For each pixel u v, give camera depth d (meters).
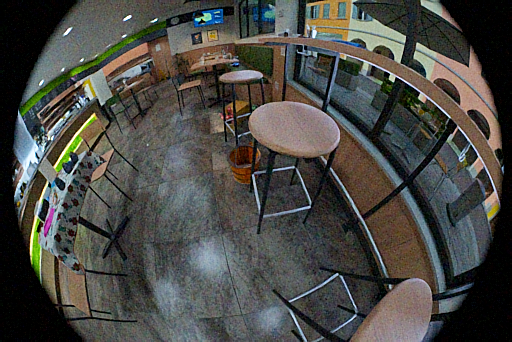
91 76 2.081
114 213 0.912
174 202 1.057
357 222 0.762
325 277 0.681
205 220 0.971
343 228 0.890
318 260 0.765
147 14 1.427
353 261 0.716
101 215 0.861
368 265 0.667
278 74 1.558
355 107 2.330
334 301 0.551
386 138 1.679
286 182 1.189
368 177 0.708
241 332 0.449
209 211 1.020
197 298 0.592
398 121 1.965
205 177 1.230
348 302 0.517
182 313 0.493
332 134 0.417
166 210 1.004
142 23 1.837
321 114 0.503
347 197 0.805
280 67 1.444
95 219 0.809
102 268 0.507
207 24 2.718
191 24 2.578
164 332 0.338
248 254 0.820
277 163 1.329
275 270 0.745
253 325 0.489
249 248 0.847
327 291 0.609
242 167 0.986
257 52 1.872
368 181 0.711
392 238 0.509
